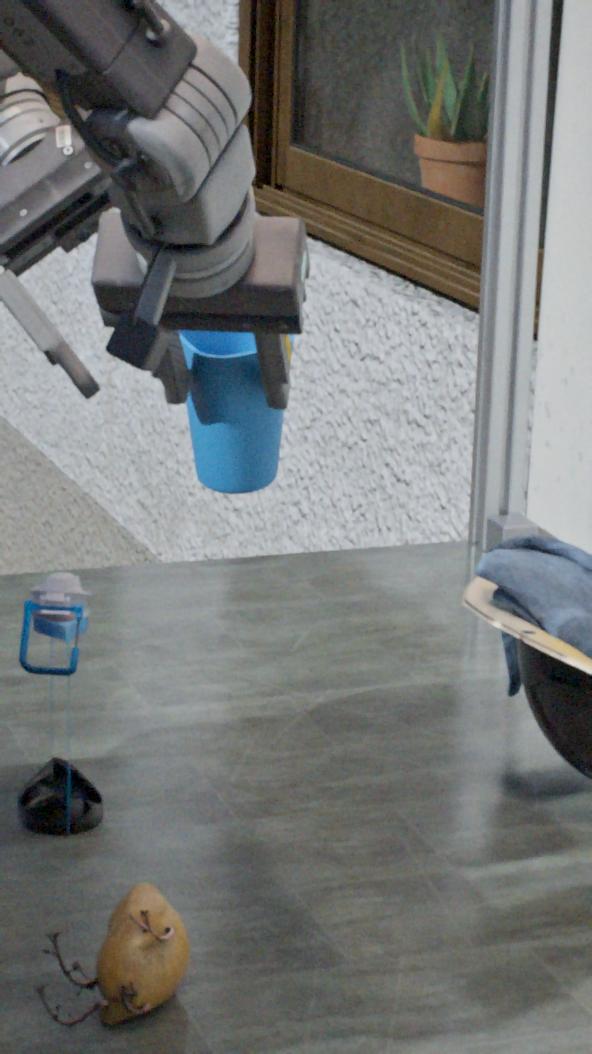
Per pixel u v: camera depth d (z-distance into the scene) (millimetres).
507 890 1597
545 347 2278
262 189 3140
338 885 1597
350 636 2080
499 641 2079
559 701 1692
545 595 1711
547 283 2262
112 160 1172
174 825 1683
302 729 1866
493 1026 1417
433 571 2266
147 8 1139
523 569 1735
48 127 1529
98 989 1447
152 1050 1378
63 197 1511
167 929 1419
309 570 2258
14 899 1563
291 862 1630
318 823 1694
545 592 1717
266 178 3162
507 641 1851
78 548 3936
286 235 1295
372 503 2795
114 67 1137
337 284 2839
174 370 1391
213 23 3165
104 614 2118
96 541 3836
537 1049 1392
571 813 1724
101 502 3824
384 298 2714
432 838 1675
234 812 1708
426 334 2619
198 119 1166
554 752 1835
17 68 1481
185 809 1711
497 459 2308
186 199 1188
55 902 1560
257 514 3157
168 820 1691
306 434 2970
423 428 2646
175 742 1833
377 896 1582
